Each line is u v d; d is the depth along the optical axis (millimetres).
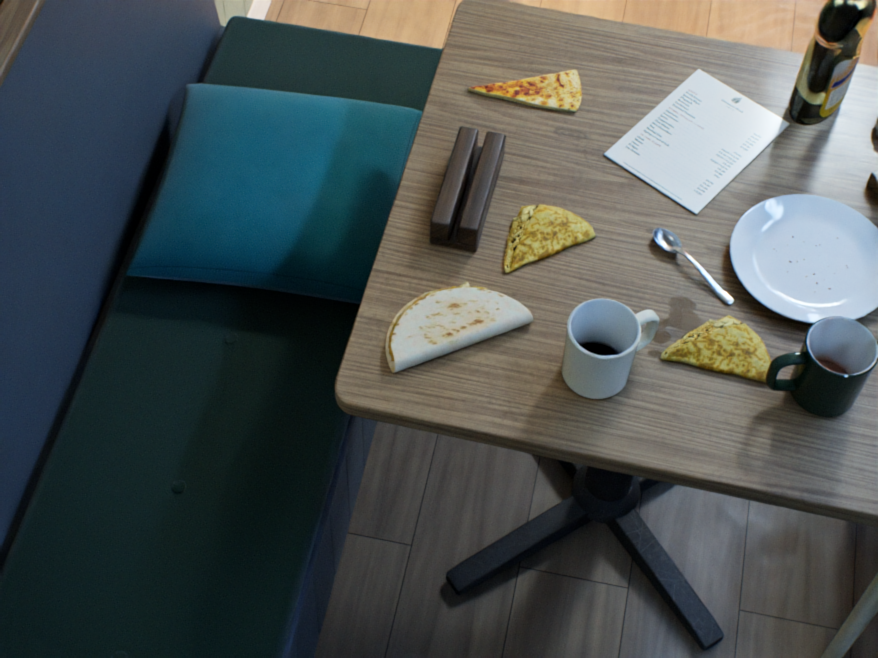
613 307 1617
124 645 1772
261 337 2034
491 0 2015
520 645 2268
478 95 1911
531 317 1690
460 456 2459
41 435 1959
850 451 1615
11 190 1784
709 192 1821
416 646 2264
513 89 1908
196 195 2054
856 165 1856
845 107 1913
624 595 2320
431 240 1762
